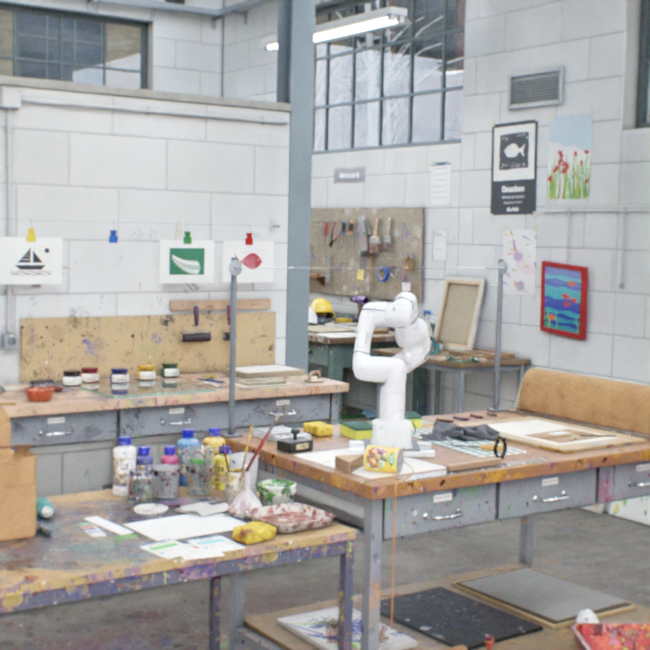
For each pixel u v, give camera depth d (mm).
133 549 2917
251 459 3386
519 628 3888
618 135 6490
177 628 4432
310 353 7680
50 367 5233
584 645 1956
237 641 3925
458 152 7646
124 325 5427
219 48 10278
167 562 2819
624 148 6456
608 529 6085
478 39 7451
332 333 7669
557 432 4021
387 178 8308
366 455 3345
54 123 5159
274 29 9555
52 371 5240
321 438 3892
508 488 3529
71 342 5282
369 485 3184
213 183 5647
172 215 5533
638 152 6373
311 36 5906
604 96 6569
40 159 5135
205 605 4711
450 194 7726
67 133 5200
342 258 8752
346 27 7411
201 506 3292
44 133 5137
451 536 5874
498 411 4561
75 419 4682
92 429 4728
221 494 3546
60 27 9549
